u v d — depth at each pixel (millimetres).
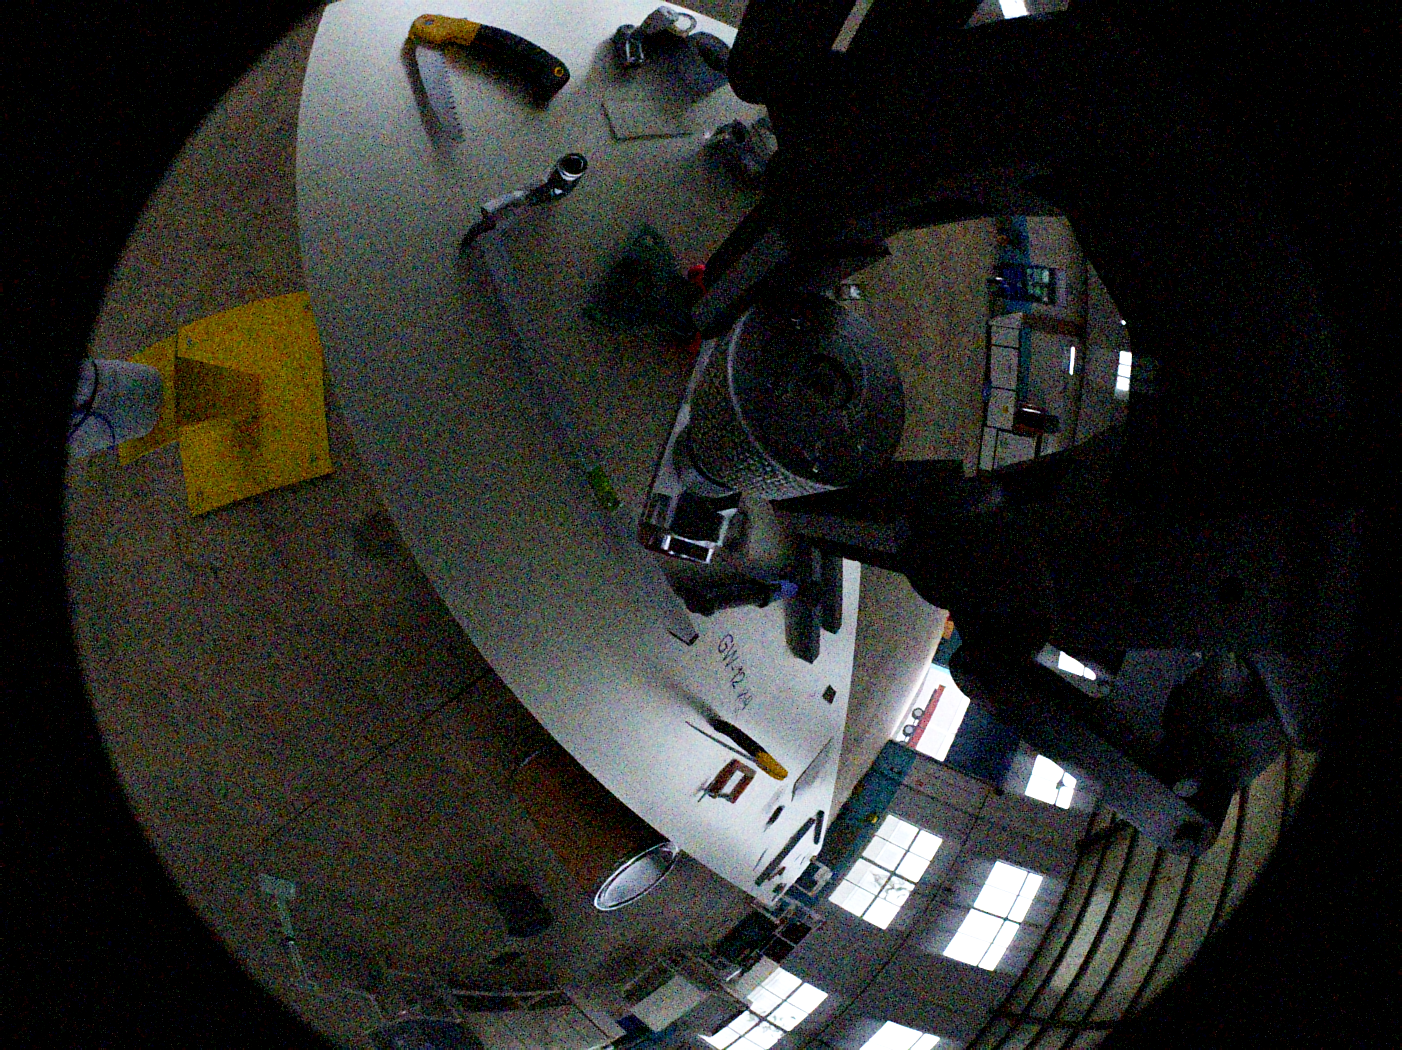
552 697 485
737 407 54
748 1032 4214
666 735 697
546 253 333
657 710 658
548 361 331
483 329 316
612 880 962
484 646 398
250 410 442
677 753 743
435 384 298
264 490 559
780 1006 4919
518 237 305
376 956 625
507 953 1413
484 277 277
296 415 595
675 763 748
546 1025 1097
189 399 182
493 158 246
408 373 276
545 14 161
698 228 457
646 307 415
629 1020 2435
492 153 242
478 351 320
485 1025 717
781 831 1696
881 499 61
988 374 8334
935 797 9369
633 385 464
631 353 449
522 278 325
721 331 76
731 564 704
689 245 457
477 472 354
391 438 280
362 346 235
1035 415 9224
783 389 56
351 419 246
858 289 709
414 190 208
